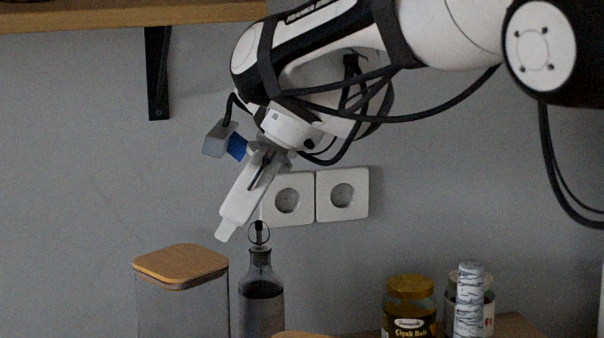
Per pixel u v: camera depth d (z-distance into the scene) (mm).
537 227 1646
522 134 1591
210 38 1419
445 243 1610
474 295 1392
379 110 1137
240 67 1109
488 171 1594
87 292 1476
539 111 979
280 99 1093
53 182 1418
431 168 1566
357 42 1002
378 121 1075
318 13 1031
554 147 1613
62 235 1442
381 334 1540
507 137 1585
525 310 1685
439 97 1536
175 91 1427
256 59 1092
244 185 1202
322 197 1518
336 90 1116
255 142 1299
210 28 1415
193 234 1494
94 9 1151
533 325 1698
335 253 1564
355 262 1577
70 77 1383
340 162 1523
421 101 1530
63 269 1457
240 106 1299
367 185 1532
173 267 1325
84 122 1405
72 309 1477
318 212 1523
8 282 1441
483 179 1595
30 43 1357
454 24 924
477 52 936
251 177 1201
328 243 1556
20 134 1387
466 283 1390
